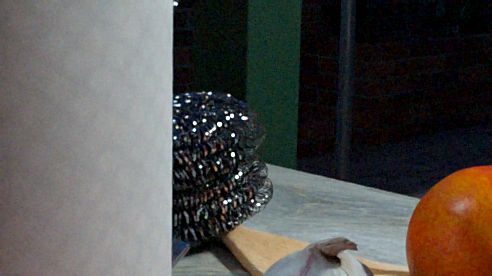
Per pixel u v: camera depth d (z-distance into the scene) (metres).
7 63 0.270
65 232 0.289
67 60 0.279
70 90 0.281
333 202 0.622
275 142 1.045
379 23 5.960
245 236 0.517
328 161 4.987
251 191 0.542
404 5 5.976
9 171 0.276
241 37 0.994
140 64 0.301
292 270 0.372
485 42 6.021
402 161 5.057
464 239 0.368
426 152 5.290
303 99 5.545
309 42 5.459
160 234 0.326
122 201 0.302
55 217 0.286
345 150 3.512
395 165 4.963
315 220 0.582
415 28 6.241
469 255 0.366
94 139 0.290
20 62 0.271
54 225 0.286
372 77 5.248
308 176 0.685
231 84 1.012
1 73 0.270
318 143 5.070
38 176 0.280
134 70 0.299
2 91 0.271
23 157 0.277
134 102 0.301
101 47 0.286
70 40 0.278
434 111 5.735
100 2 0.283
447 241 0.371
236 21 0.995
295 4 1.032
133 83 0.299
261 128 0.529
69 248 0.290
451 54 5.778
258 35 0.999
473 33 6.560
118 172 0.299
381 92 5.331
